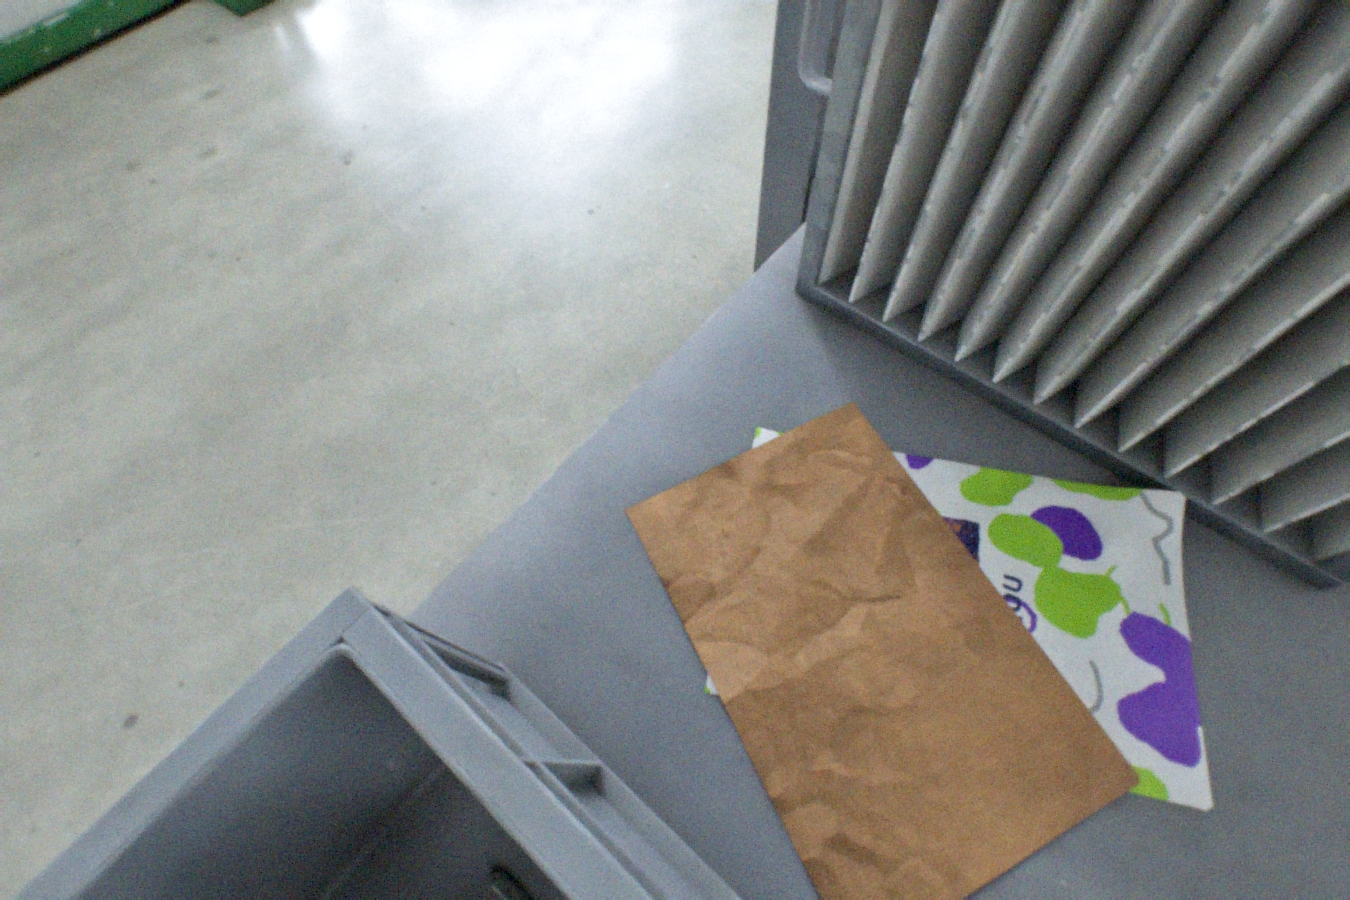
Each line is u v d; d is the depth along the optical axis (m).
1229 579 0.353
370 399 0.664
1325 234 0.258
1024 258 0.330
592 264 0.740
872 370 0.428
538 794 0.168
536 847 0.162
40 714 0.529
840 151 0.348
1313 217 0.245
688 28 0.958
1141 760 0.312
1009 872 0.295
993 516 0.375
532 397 0.657
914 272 0.392
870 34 0.292
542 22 0.982
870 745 0.320
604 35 0.959
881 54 0.305
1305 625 0.340
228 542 0.595
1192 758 0.311
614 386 0.659
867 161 0.364
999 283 0.347
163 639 0.554
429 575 0.571
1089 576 0.356
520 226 0.775
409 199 0.806
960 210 0.361
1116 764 0.311
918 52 0.317
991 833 0.301
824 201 0.381
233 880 0.220
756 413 0.416
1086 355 0.354
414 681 0.183
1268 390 0.302
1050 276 0.347
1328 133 0.236
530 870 0.294
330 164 0.845
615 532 0.382
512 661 0.349
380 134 0.870
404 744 0.269
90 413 0.671
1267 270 0.288
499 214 0.786
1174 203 0.285
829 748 0.321
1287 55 0.231
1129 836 0.299
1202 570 0.356
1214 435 0.332
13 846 0.484
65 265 0.777
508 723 0.277
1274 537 0.347
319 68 0.950
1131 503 0.369
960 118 0.297
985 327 0.386
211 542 0.595
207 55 0.979
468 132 0.864
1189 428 0.356
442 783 0.312
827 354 0.436
